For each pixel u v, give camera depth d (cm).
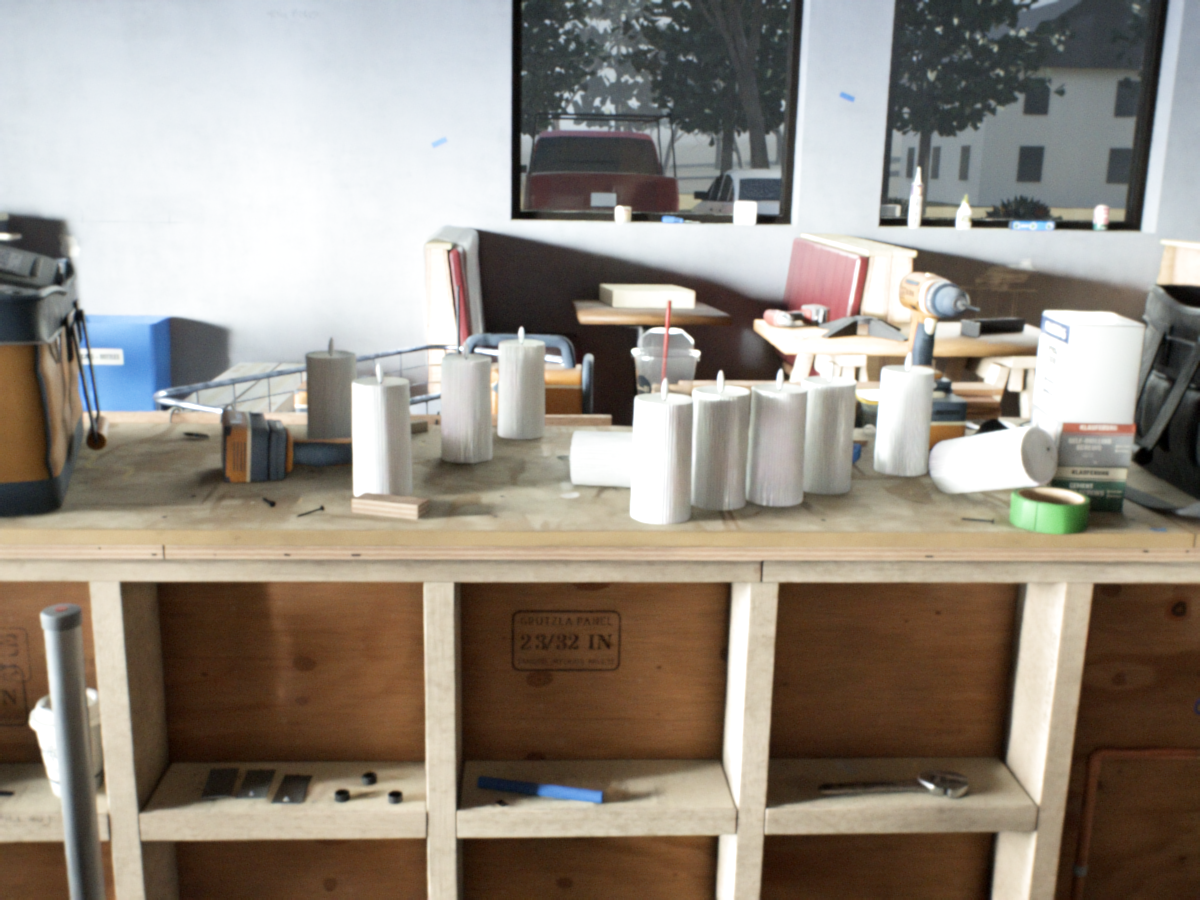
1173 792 177.2
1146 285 604.7
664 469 147.2
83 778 120.1
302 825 155.8
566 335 584.8
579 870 175.2
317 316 587.0
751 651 153.3
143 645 156.0
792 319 444.6
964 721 172.7
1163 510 159.5
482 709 168.4
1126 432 156.0
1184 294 182.3
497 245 583.4
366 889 174.1
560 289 590.0
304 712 167.1
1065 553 149.3
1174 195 594.6
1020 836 166.7
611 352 598.7
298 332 588.4
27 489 145.5
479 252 583.7
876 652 169.4
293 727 167.5
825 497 162.4
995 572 152.4
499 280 587.4
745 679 154.2
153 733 160.4
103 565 146.1
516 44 574.7
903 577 151.9
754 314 597.9
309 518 148.2
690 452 148.9
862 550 147.9
